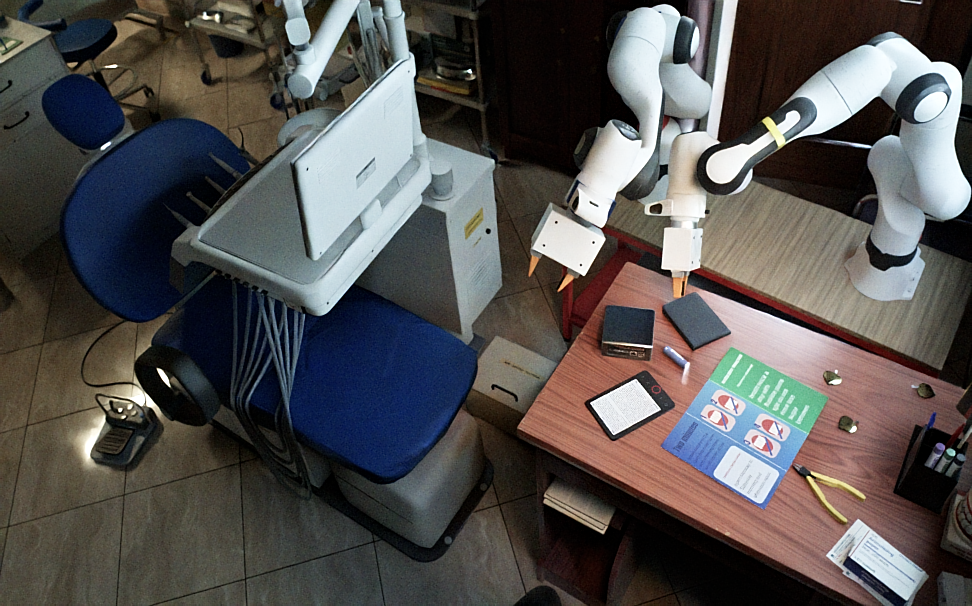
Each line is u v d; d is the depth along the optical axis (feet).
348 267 5.241
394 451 6.235
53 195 11.167
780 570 4.517
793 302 6.354
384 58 11.385
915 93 4.628
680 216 5.348
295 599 7.169
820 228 6.916
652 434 5.158
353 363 6.842
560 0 9.089
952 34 8.309
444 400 6.545
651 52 5.215
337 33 4.732
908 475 4.512
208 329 7.557
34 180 10.834
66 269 10.884
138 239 7.000
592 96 9.717
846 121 9.525
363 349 6.941
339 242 5.330
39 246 11.329
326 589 7.205
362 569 7.306
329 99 13.223
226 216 5.676
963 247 7.153
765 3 8.904
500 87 10.554
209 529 7.775
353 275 5.451
